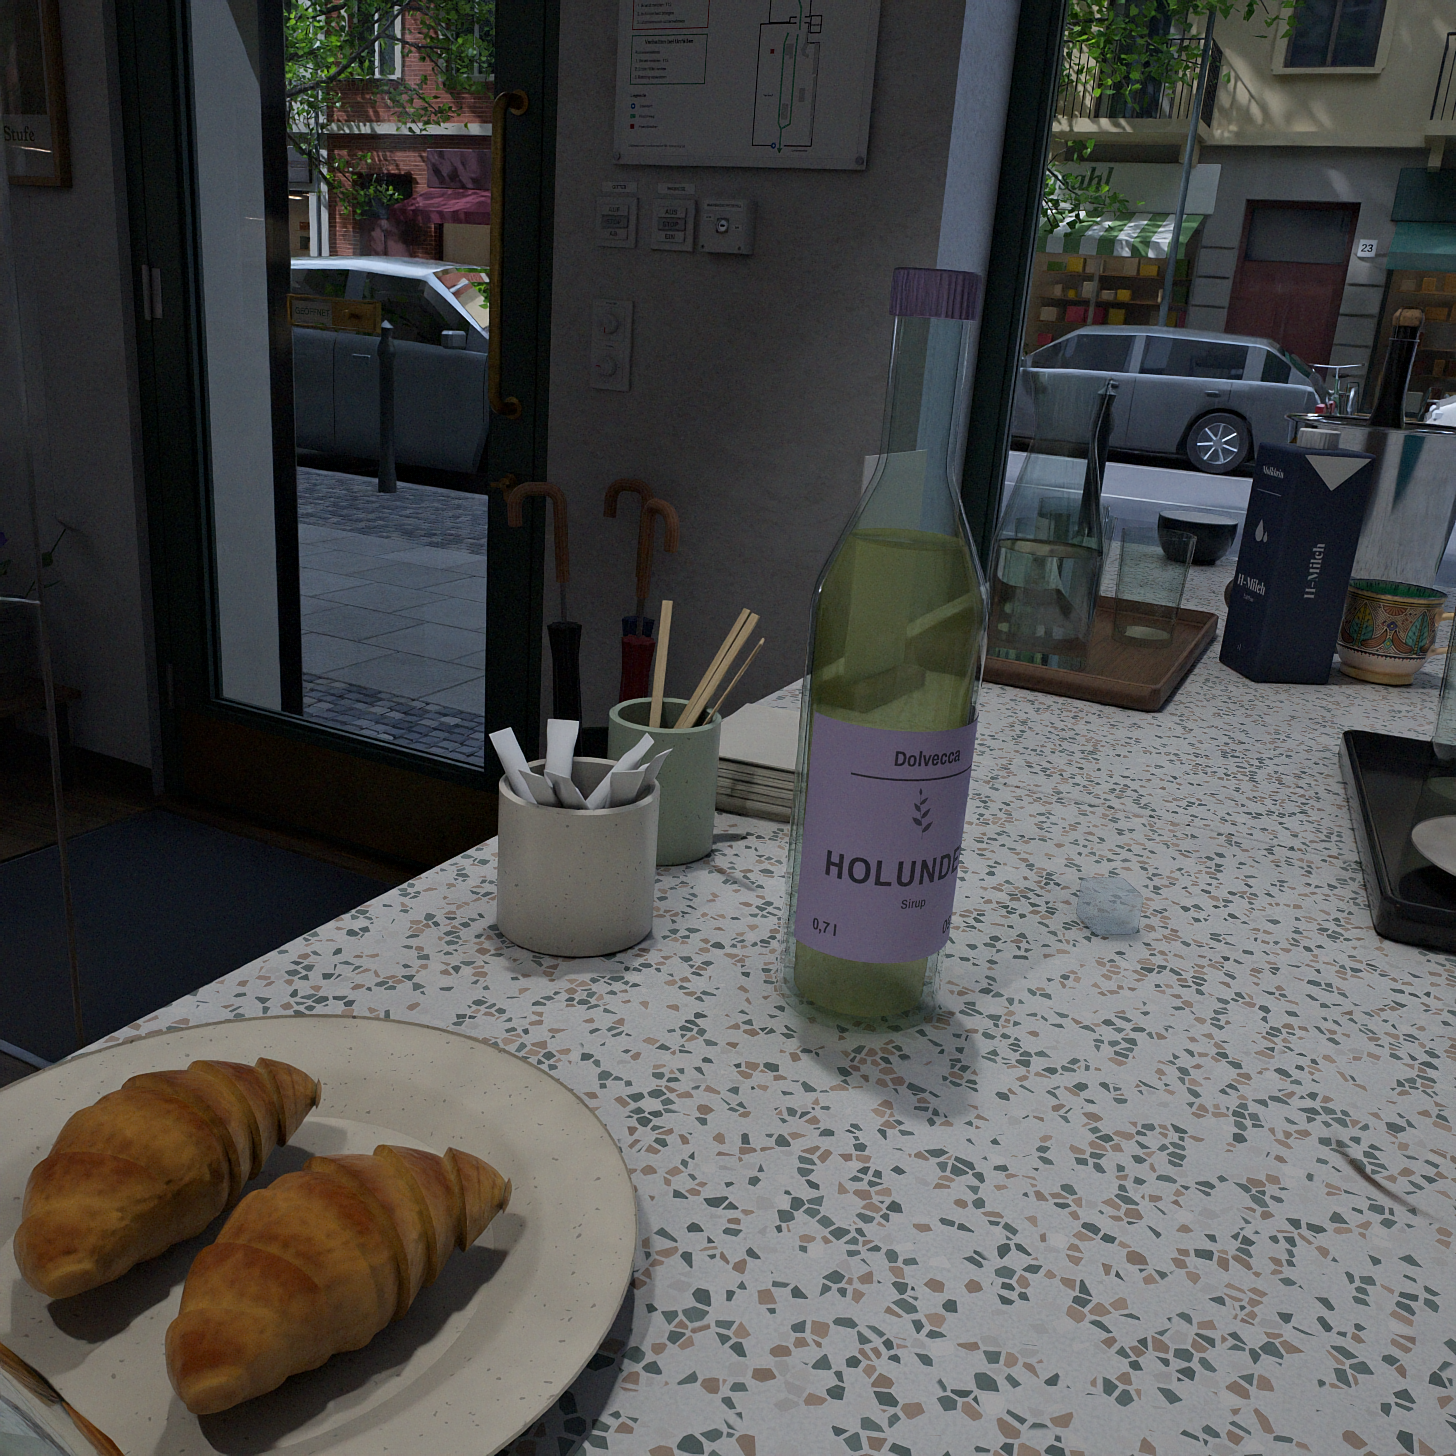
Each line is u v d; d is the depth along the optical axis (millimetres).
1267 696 1122
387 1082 463
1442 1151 494
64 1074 446
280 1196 351
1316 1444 357
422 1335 365
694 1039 532
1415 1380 382
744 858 711
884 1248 420
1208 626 1278
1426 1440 361
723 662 714
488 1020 534
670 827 686
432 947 590
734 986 576
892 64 1943
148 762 3097
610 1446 340
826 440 2131
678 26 2061
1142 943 646
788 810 759
